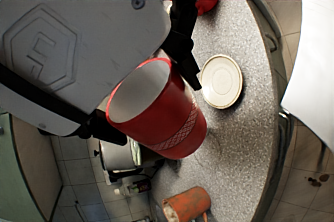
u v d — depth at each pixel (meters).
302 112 0.110
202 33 0.226
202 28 0.222
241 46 0.156
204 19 0.210
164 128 0.100
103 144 0.388
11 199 0.134
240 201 0.168
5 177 0.140
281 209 0.493
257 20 0.126
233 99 0.175
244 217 0.150
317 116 0.082
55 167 0.451
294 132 0.534
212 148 0.241
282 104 0.146
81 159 0.540
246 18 0.130
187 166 0.324
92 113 0.073
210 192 0.244
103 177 0.588
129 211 0.644
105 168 0.380
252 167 0.157
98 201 0.563
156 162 0.443
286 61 0.533
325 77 0.060
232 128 0.196
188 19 0.061
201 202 0.229
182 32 0.068
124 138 0.126
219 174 0.223
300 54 0.095
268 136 0.134
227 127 0.206
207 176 0.255
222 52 0.194
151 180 0.605
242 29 0.144
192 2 0.056
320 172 0.265
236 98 0.170
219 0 0.161
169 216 0.252
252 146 0.160
